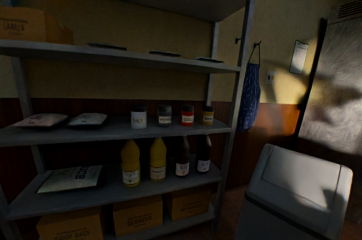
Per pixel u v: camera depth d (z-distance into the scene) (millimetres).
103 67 838
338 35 1204
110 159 1010
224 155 918
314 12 1309
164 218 1001
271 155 685
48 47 457
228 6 757
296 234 535
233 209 1300
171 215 967
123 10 792
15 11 431
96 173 803
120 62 734
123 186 801
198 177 933
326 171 552
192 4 767
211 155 1338
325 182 536
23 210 588
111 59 638
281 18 1190
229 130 848
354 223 1176
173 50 954
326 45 1297
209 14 866
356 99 1122
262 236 635
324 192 522
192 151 1247
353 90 1137
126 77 899
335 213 477
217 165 1403
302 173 588
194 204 1001
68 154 900
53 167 888
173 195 943
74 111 847
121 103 932
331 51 1264
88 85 837
